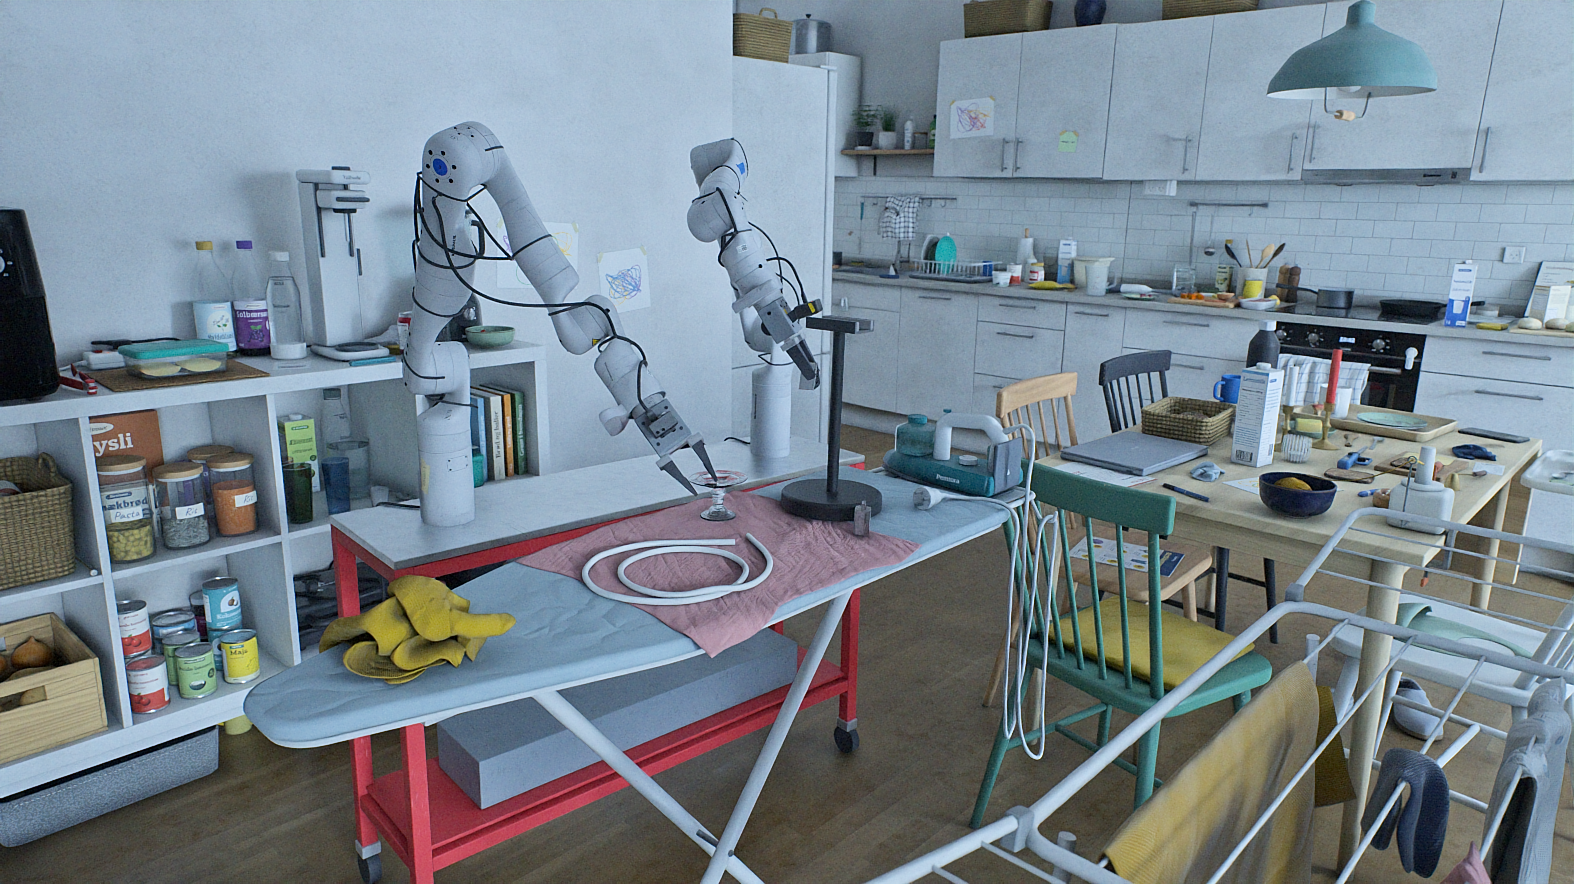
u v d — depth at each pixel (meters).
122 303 2.455
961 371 5.428
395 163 2.871
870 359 5.835
